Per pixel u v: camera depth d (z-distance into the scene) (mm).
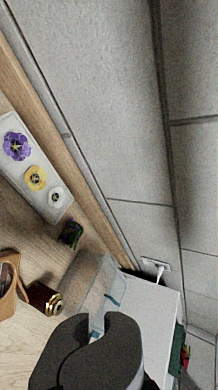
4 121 326
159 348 587
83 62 246
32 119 350
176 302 662
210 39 179
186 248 512
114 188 439
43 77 289
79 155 400
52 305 371
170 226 461
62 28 226
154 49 203
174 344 619
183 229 447
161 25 186
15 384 420
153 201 413
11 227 370
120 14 193
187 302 938
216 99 213
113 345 113
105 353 106
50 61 265
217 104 217
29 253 414
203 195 335
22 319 416
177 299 667
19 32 253
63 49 244
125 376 89
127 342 116
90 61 241
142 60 215
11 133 327
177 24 181
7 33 262
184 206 381
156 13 182
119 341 117
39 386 85
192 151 277
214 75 198
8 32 260
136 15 189
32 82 306
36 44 255
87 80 262
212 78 201
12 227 372
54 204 437
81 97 288
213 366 1175
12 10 237
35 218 420
